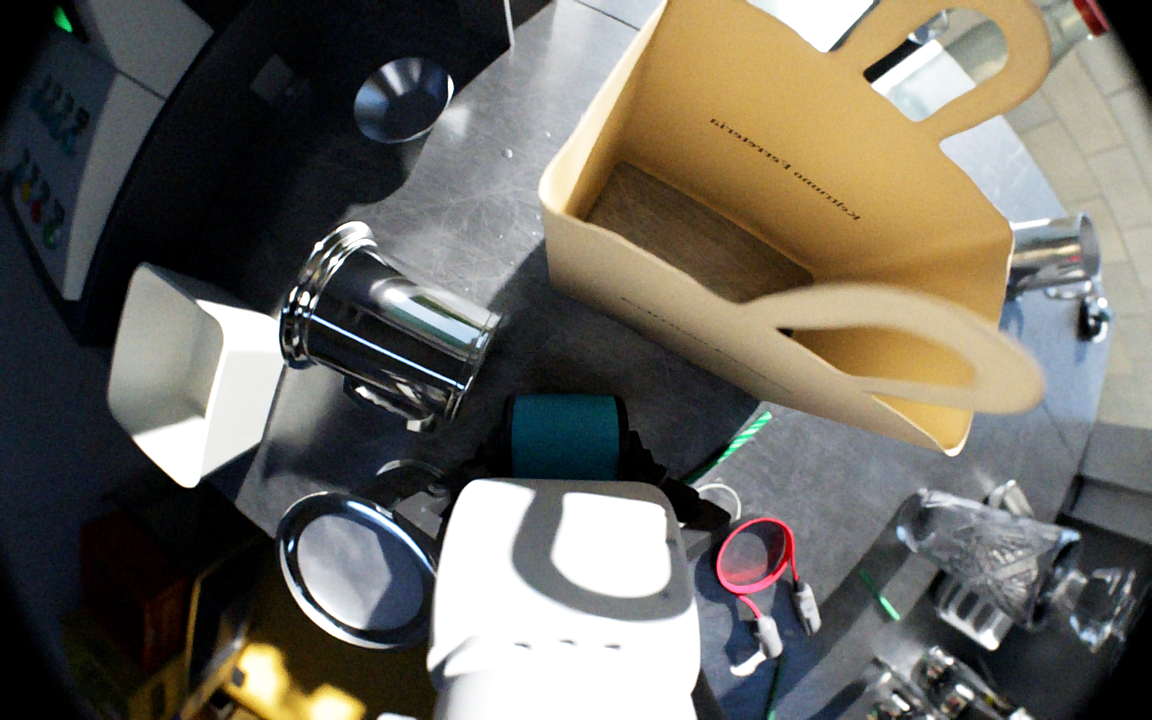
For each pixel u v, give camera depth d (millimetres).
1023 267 298
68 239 154
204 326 284
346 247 215
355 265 214
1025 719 133
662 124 236
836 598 330
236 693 1213
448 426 305
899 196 170
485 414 306
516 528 146
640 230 310
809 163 194
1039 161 897
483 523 149
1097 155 636
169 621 651
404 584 195
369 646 187
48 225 143
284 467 297
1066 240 234
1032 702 241
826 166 188
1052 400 350
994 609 354
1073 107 607
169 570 628
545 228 147
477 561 128
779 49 133
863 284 248
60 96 130
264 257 292
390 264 230
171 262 269
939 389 81
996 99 84
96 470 573
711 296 123
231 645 1030
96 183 159
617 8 304
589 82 305
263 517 296
